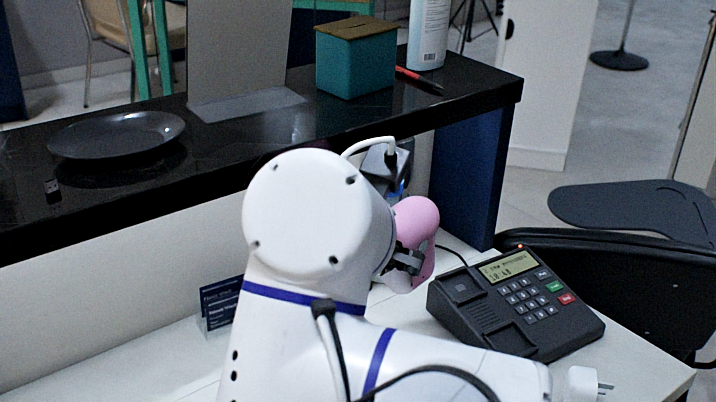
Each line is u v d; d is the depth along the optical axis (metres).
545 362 0.973
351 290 0.520
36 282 0.863
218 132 0.858
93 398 0.896
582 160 3.294
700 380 2.040
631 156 3.351
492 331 0.970
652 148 3.440
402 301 1.094
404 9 5.316
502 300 1.029
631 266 1.240
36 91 3.798
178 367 0.950
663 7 5.950
